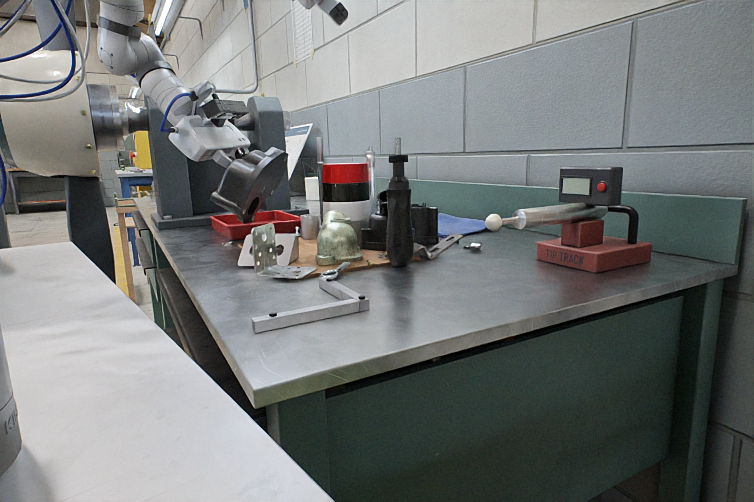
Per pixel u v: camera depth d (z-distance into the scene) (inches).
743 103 24.90
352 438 16.90
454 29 43.70
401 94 52.66
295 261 28.26
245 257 27.79
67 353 13.90
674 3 27.23
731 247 25.35
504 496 21.52
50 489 8.20
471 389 19.43
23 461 8.99
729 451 27.53
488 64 40.42
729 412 27.26
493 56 39.81
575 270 25.05
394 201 25.77
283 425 14.23
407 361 15.66
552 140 35.54
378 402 17.21
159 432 9.74
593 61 31.92
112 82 404.28
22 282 22.27
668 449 28.10
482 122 41.87
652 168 29.31
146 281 158.29
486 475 20.71
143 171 196.11
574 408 23.06
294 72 80.66
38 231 279.23
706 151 26.63
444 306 19.78
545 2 34.72
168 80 35.14
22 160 39.15
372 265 26.60
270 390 13.41
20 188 385.77
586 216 25.44
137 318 16.74
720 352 27.25
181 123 32.93
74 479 8.42
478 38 41.12
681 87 27.37
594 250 24.67
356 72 61.26
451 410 19.07
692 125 27.09
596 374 23.49
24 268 25.19
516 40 37.47
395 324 17.85
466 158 44.31
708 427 28.35
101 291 20.34
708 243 26.29
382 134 57.33
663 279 22.95
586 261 24.61
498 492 21.28
